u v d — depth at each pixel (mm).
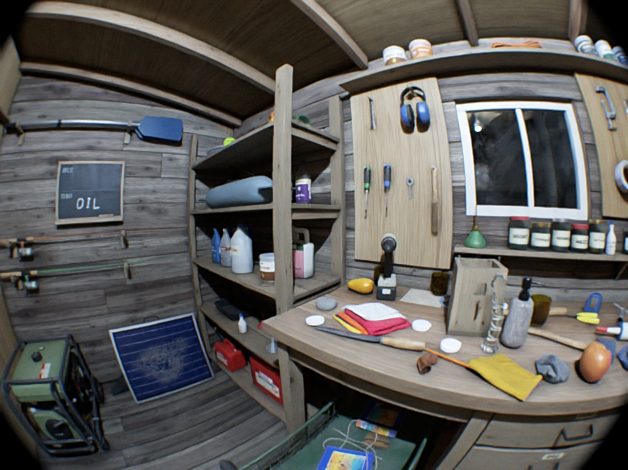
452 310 472
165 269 1417
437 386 302
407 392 337
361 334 525
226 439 794
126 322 1139
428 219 830
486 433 223
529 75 435
